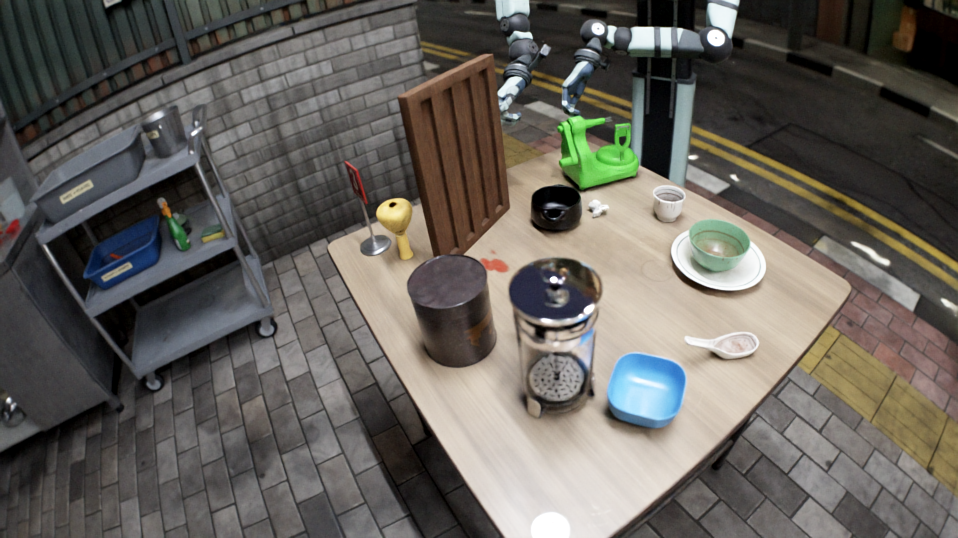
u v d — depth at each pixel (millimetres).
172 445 1406
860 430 1112
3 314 1027
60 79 1331
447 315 601
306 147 2086
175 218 1570
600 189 1014
